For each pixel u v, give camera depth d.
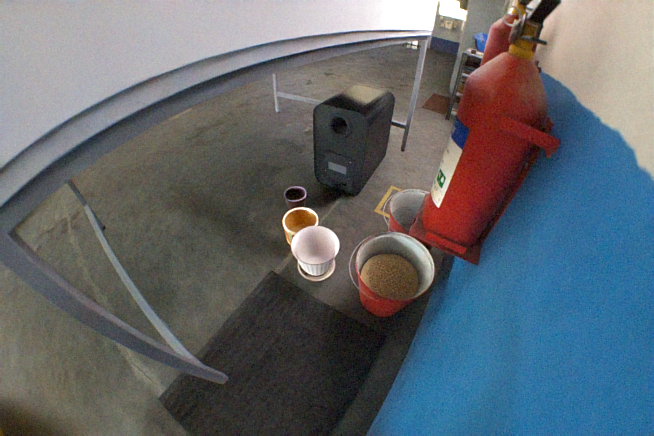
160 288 0.897
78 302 0.203
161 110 0.249
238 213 1.256
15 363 0.388
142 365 0.646
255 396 0.650
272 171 1.532
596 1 0.162
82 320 0.210
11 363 0.373
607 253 0.125
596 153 0.174
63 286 0.182
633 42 0.103
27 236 0.932
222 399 0.624
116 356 0.638
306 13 0.367
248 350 0.766
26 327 0.544
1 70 0.060
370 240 0.863
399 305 0.754
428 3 0.928
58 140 0.141
